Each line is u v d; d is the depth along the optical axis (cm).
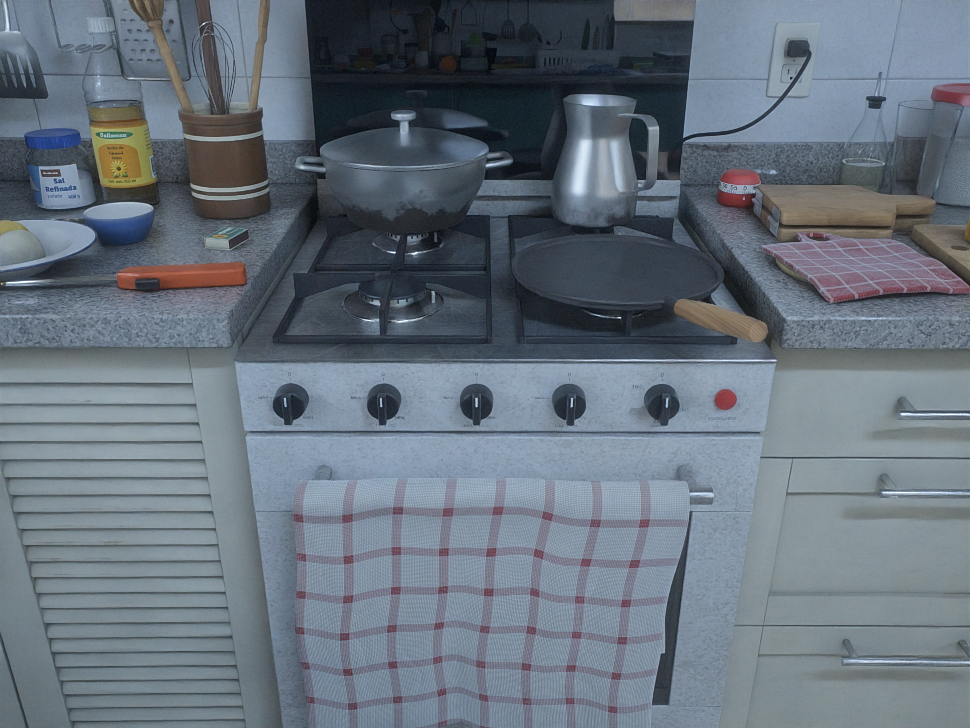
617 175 125.7
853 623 122.3
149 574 118.0
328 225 133.4
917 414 103.2
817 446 109.9
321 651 105.7
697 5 141.8
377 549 100.0
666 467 103.1
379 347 99.8
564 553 99.8
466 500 97.1
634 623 104.0
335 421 100.8
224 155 127.1
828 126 150.2
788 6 142.0
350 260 127.3
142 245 119.9
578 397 97.2
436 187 120.7
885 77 146.8
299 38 143.4
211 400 106.5
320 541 98.8
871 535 116.8
